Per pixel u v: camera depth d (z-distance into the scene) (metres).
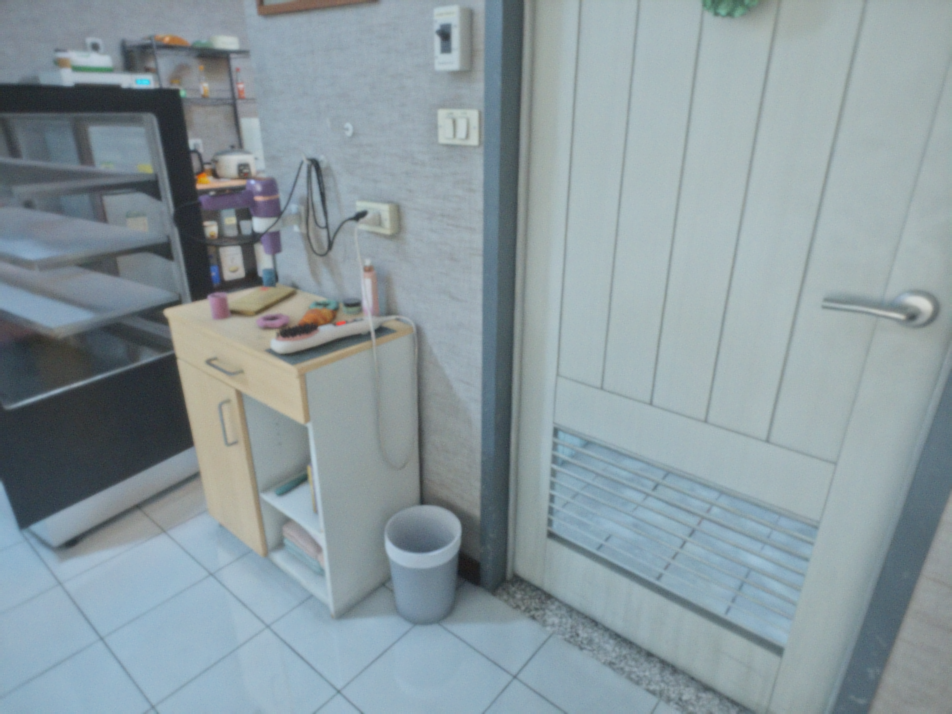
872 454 1.041
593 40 1.143
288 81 1.613
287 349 1.344
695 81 1.051
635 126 1.141
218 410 1.555
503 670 1.471
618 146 1.174
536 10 1.194
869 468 1.051
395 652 1.517
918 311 0.909
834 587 1.154
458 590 1.713
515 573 1.755
